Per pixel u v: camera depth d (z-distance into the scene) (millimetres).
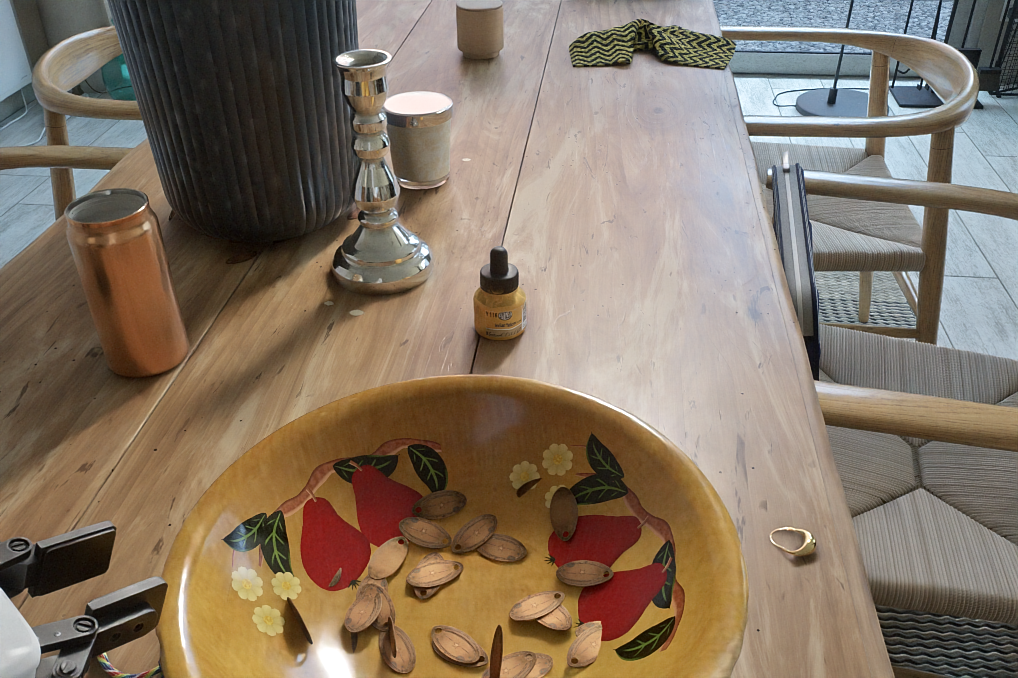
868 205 1818
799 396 798
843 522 678
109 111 1585
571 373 831
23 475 731
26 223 2785
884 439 1258
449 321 905
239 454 748
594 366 839
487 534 614
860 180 1297
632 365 839
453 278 973
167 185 1007
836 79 3372
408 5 1871
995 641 1484
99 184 1188
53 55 1777
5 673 371
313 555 587
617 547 584
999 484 1171
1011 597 1000
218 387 823
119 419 787
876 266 1632
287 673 513
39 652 386
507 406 645
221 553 545
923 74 1768
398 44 1654
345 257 958
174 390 820
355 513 616
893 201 1276
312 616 557
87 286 785
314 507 605
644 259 999
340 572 586
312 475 612
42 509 699
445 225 1073
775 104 3489
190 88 901
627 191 1139
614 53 1560
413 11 1833
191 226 1035
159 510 697
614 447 612
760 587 626
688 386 812
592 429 623
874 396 894
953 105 1508
